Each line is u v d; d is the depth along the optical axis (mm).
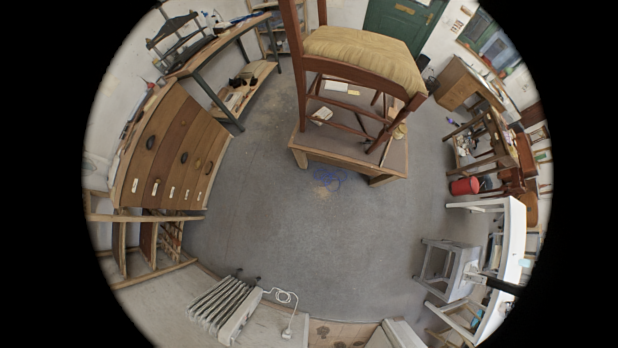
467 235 903
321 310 789
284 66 1527
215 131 907
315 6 931
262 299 794
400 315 724
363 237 967
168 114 444
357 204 1037
